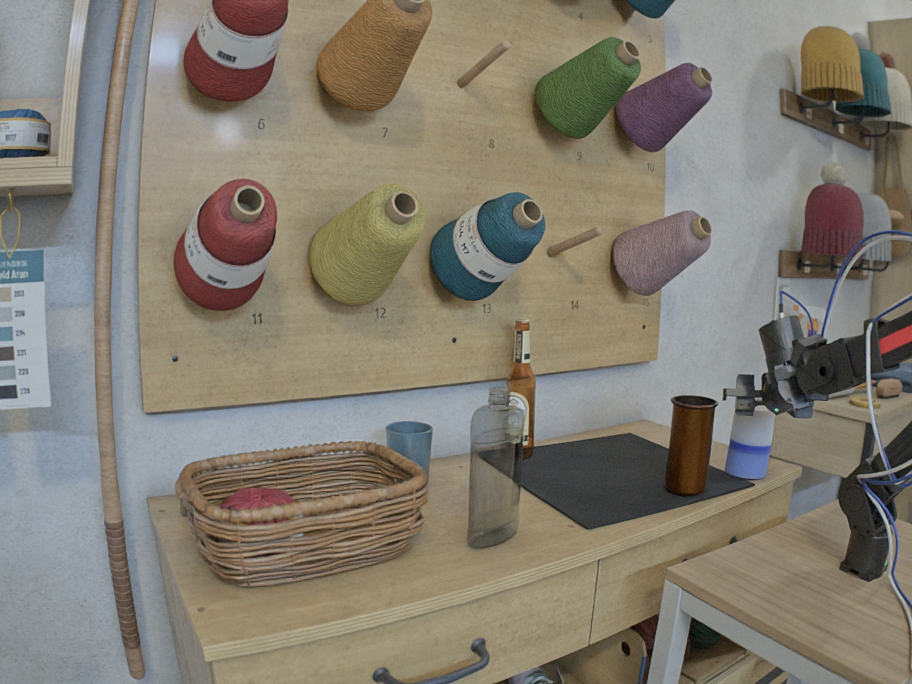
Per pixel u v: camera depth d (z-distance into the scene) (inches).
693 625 46.24
